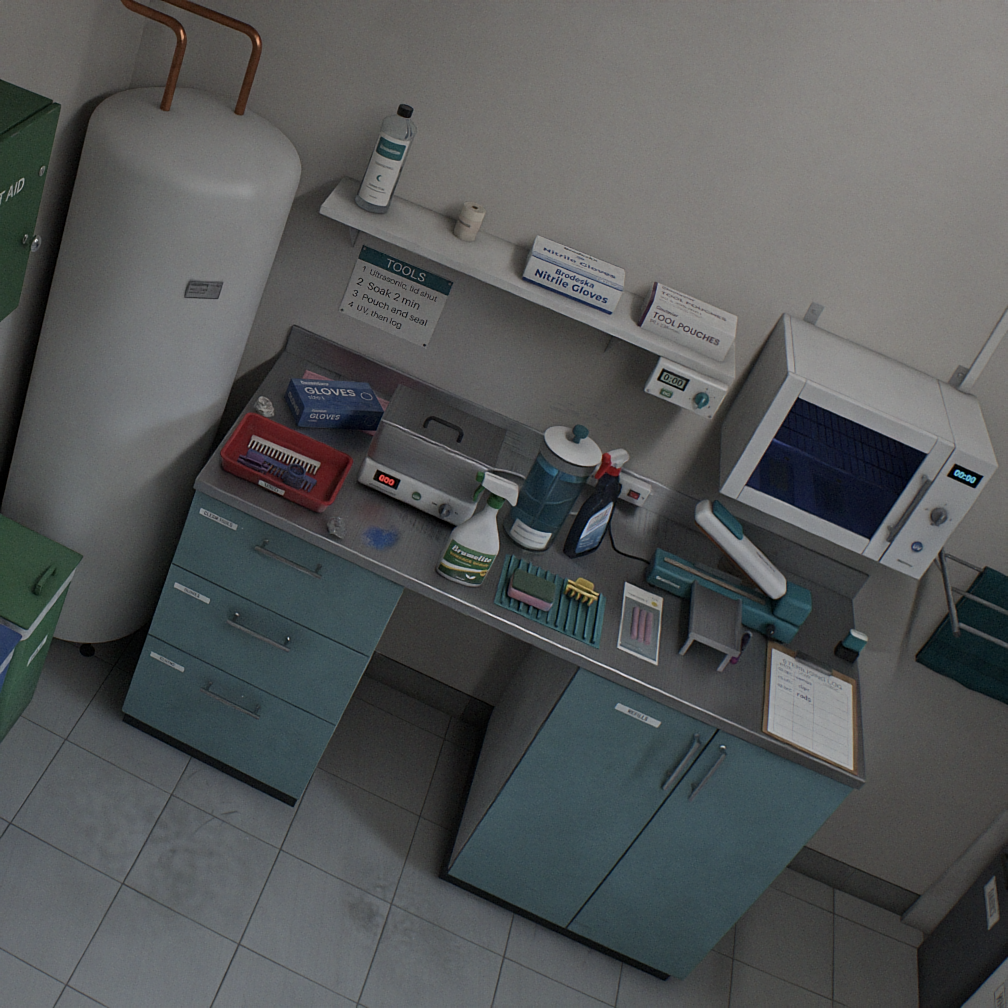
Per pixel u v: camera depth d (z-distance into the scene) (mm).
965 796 2996
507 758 2912
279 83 3014
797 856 3275
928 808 3055
